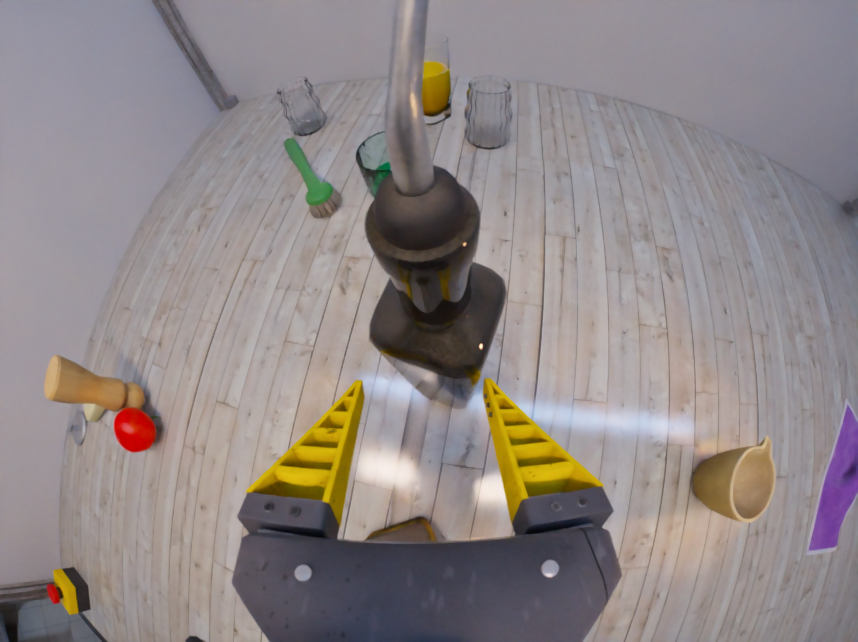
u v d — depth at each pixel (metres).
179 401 0.335
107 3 0.180
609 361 0.305
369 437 0.303
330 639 0.053
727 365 0.282
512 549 0.080
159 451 0.312
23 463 0.217
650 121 0.446
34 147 0.196
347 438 0.138
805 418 0.231
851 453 0.177
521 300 0.340
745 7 0.171
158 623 0.212
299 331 0.353
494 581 0.071
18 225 0.210
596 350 0.311
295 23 0.422
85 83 0.241
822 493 0.179
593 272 0.343
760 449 0.179
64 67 0.181
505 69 0.490
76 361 0.369
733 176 0.388
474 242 0.081
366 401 0.317
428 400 0.311
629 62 0.390
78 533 0.258
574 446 0.279
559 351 0.315
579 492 0.103
